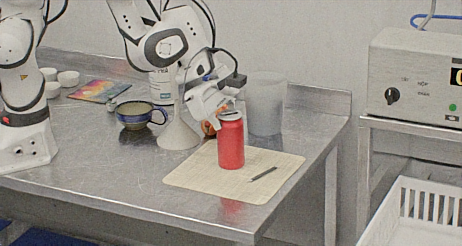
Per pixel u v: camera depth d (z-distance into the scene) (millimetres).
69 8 2922
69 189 2159
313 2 2509
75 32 2949
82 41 2949
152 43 2076
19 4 2156
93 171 2245
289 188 2124
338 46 2526
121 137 2430
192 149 2344
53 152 2333
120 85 2785
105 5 2849
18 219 3432
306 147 2330
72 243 2805
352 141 2622
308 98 2541
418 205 2050
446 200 2008
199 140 2382
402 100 1864
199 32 2133
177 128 2356
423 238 2027
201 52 2131
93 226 3247
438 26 2368
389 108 1885
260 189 2121
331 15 2499
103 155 2329
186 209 2048
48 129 2316
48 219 3354
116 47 2893
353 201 2700
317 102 2532
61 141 2420
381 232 1931
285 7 2556
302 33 2563
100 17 2877
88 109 2623
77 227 3298
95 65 2857
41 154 2303
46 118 2299
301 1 2525
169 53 2086
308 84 2617
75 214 3266
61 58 2912
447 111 1827
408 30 1919
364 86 2536
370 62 1865
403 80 1846
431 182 2009
